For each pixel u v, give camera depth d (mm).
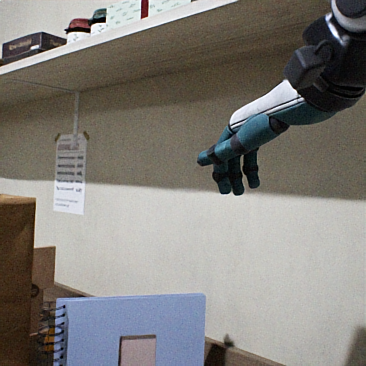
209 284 800
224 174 480
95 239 1048
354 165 629
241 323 748
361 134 625
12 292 719
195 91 851
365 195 616
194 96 853
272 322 707
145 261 922
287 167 704
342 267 633
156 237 904
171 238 874
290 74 290
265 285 719
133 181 964
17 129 1361
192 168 845
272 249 714
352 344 617
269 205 723
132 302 678
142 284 925
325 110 365
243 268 751
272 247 715
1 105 1412
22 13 1385
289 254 693
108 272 1006
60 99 1195
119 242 985
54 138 1205
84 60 813
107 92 1048
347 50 311
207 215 813
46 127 1238
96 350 661
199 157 462
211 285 797
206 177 820
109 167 1026
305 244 675
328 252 649
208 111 826
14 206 724
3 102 1348
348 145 637
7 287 713
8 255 717
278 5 524
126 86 1000
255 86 755
